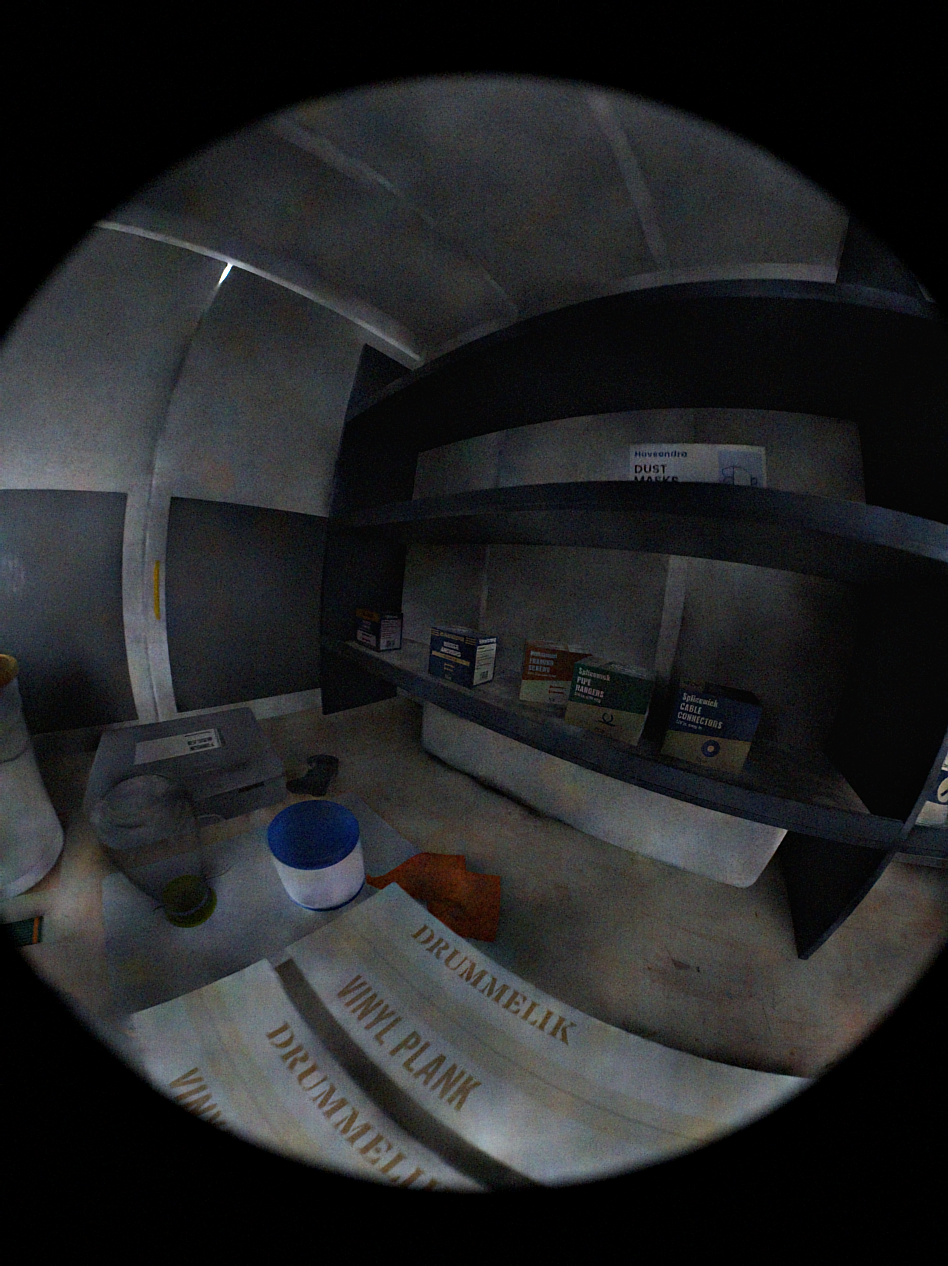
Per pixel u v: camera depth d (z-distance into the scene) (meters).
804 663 0.475
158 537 0.550
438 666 0.783
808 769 0.360
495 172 0.265
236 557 0.749
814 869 0.279
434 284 0.714
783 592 0.501
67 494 0.309
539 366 0.537
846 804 0.243
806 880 0.284
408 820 0.596
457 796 0.705
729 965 0.225
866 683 0.315
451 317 0.899
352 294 0.720
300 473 0.852
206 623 0.706
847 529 0.204
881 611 0.291
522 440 0.884
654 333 0.358
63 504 0.307
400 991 0.202
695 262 0.412
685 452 0.385
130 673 0.529
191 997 0.103
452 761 0.810
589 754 0.437
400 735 0.974
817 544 0.268
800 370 0.278
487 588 1.000
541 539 0.741
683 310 0.283
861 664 0.341
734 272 0.364
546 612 0.884
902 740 0.188
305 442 0.832
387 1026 0.156
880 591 0.295
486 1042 0.150
